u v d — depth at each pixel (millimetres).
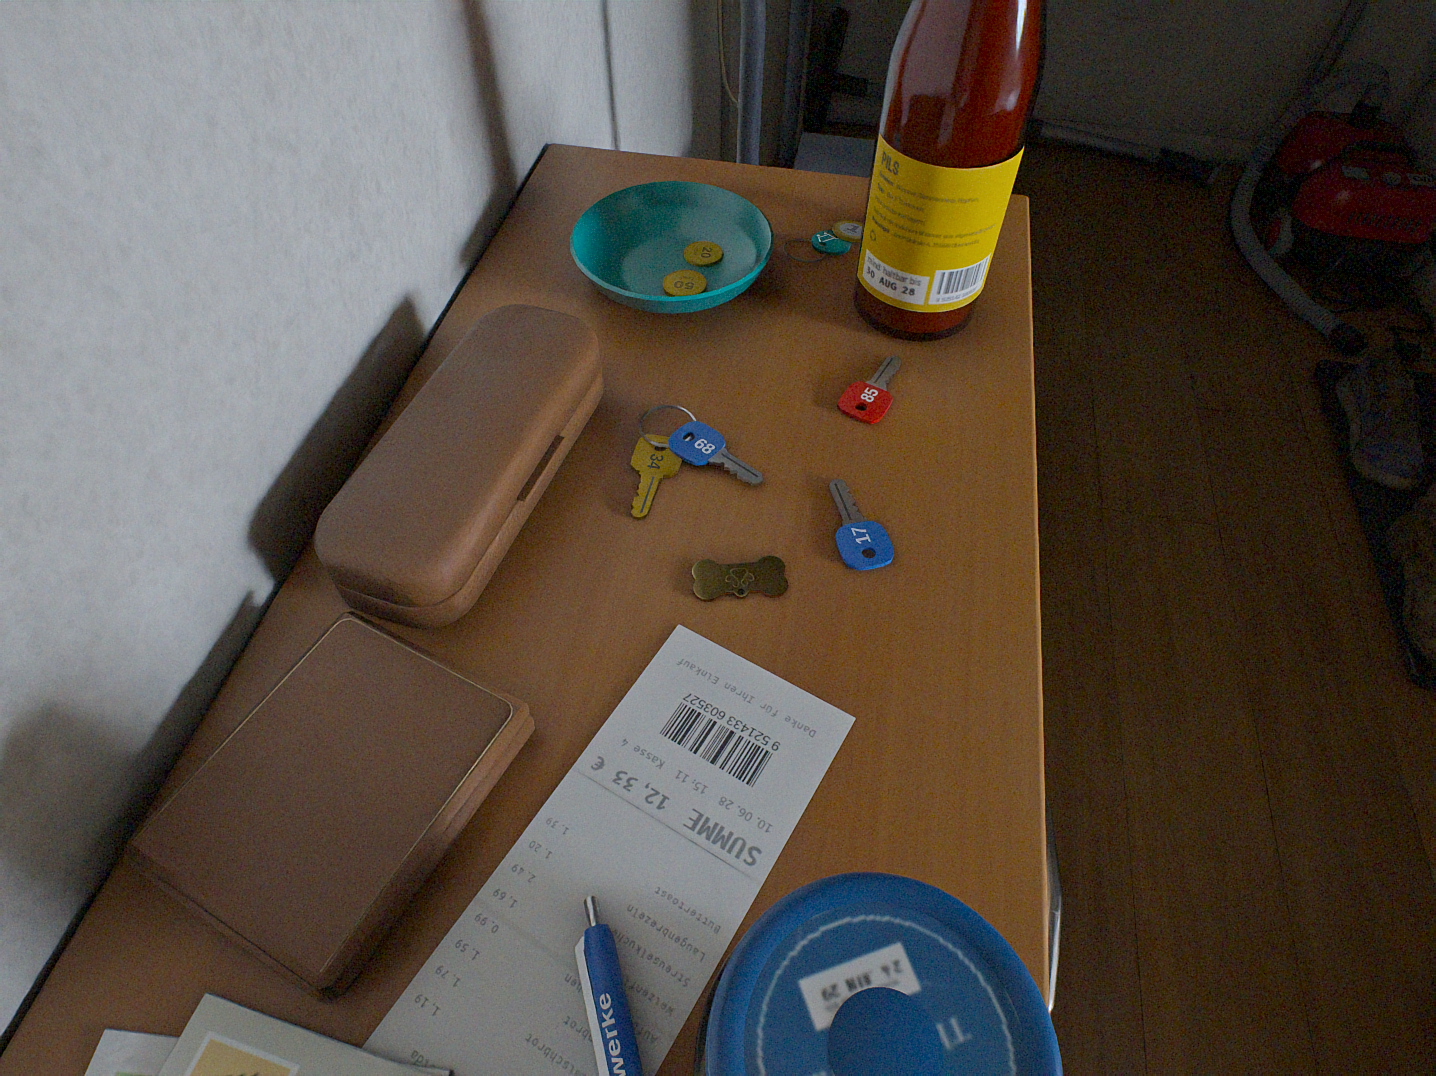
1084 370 1714
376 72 386
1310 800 1191
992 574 377
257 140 320
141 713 309
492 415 377
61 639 270
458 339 469
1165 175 2144
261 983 279
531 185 560
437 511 345
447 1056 267
